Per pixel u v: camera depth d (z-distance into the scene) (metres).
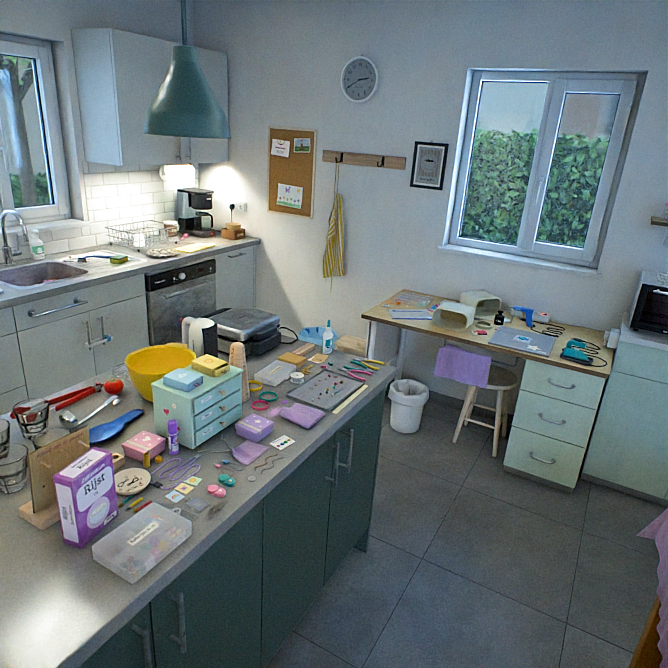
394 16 3.065
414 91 3.135
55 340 2.743
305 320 4.041
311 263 3.859
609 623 2.071
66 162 3.286
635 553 2.434
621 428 2.692
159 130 1.269
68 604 0.965
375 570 2.244
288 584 1.667
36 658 0.867
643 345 2.508
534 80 2.911
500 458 3.081
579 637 2.004
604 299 2.958
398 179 3.344
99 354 3.009
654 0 2.471
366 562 2.282
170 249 3.449
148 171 3.709
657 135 2.618
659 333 2.544
